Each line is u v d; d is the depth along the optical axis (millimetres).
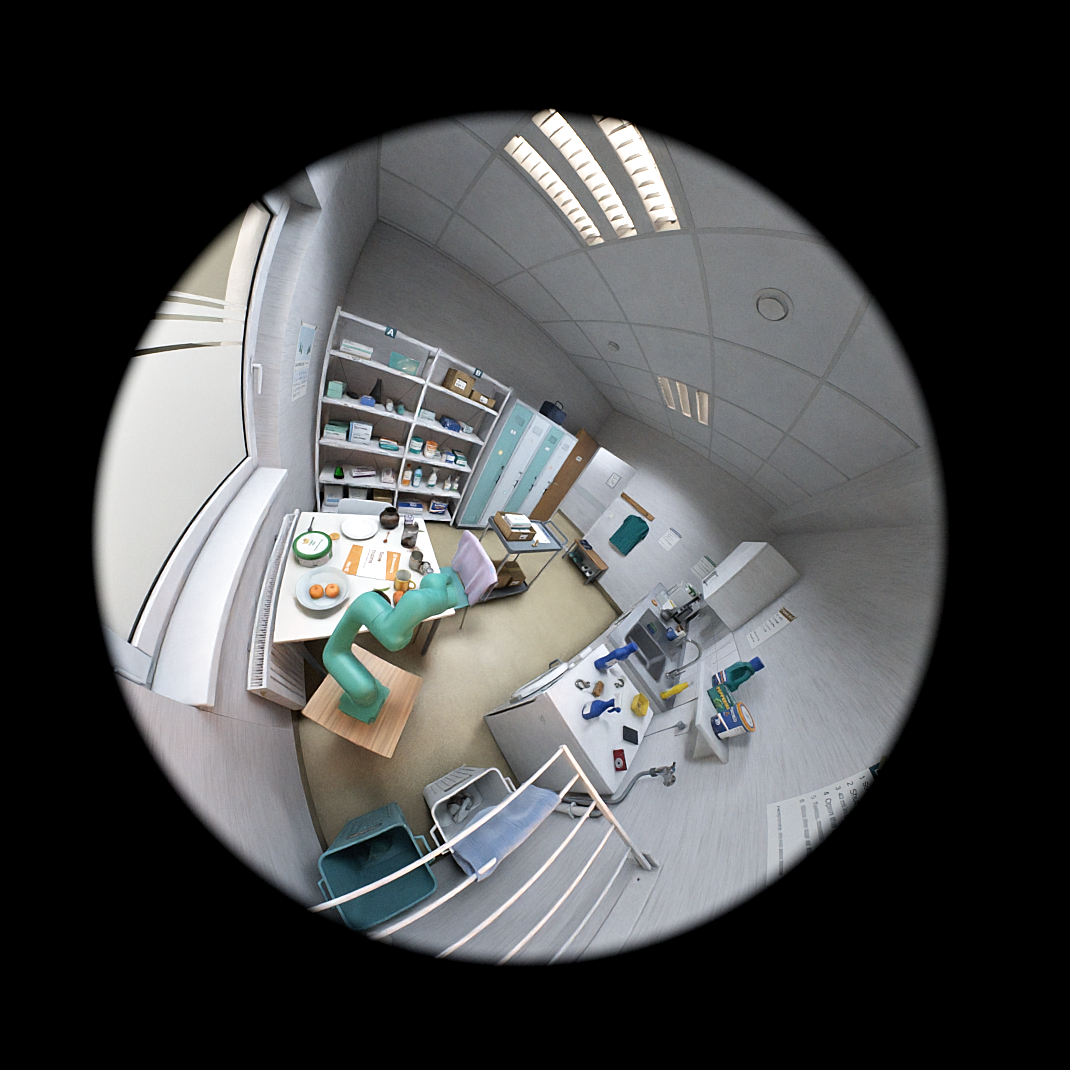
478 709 1212
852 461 385
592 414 3014
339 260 456
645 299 676
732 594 1062
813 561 686
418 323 1226
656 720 856
